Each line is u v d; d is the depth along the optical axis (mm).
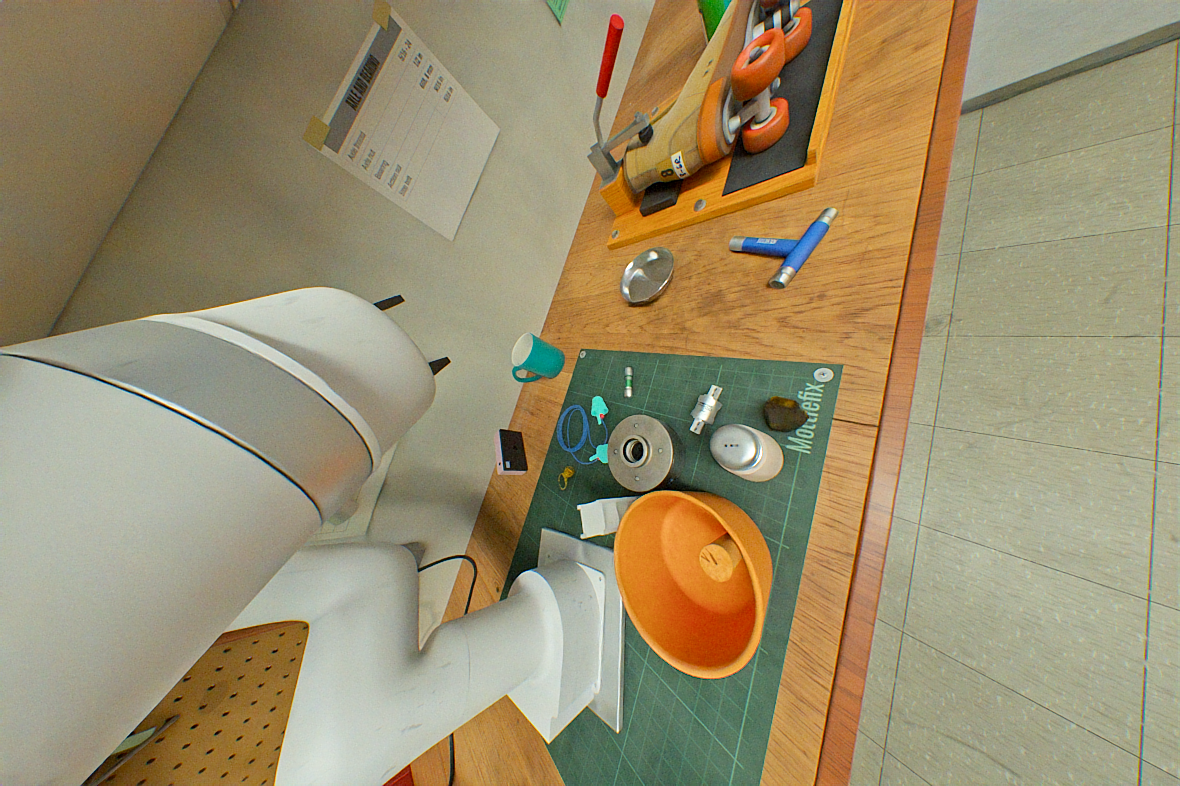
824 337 279
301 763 162
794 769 210
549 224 659
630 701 298
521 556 485
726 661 180
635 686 299
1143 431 574
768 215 361
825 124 325
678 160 394
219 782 374
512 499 558
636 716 290
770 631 240
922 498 742
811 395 270
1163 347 585
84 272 269
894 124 294
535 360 515
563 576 342
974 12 276
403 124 428
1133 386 595
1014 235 770
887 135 295
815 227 298
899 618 710
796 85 368
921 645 677
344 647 199
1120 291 637
